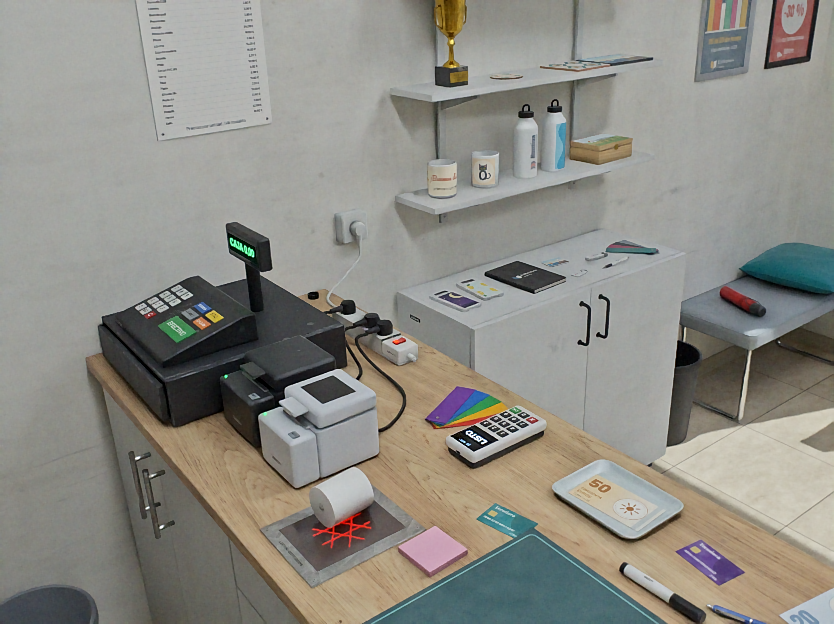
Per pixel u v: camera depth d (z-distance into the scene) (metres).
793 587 1.160
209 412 1.647
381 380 1.769
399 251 2.426
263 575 1.245
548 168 2.512
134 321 1.781
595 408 2.636
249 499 1.392
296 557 1.248
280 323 1.801
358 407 1.431
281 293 1.964
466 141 2.452
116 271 1.929
